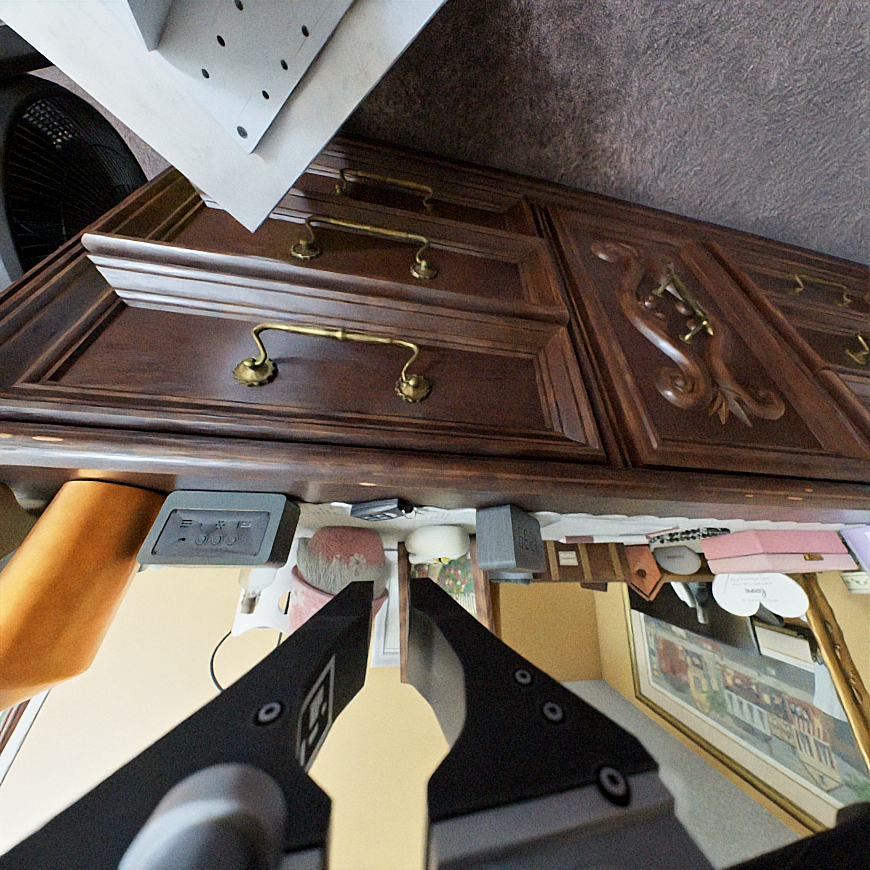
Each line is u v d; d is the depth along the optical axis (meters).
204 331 0.321
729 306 0.574
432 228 0.474
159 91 0.245
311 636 0.079
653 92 0.550
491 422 0.324
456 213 0.582
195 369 0.295
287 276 0.349
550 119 0.584
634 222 0.694
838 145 0.613
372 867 0.420
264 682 0.063
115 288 0.316
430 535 0.357
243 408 0.271
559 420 0.337
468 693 0.063
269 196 0.314
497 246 0.494
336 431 0.258
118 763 0.424
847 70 0.520
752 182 0.674
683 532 0.423
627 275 0.545
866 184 0.672
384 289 0.366
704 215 0.736
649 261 0.610
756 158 0.635
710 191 0.690
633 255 0.599
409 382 0.318
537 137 0.608
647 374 0.423
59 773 0.409
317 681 0.070
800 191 0.687
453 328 0.379
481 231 0.487
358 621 0.090
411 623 0.097
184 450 0.215
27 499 0.266
